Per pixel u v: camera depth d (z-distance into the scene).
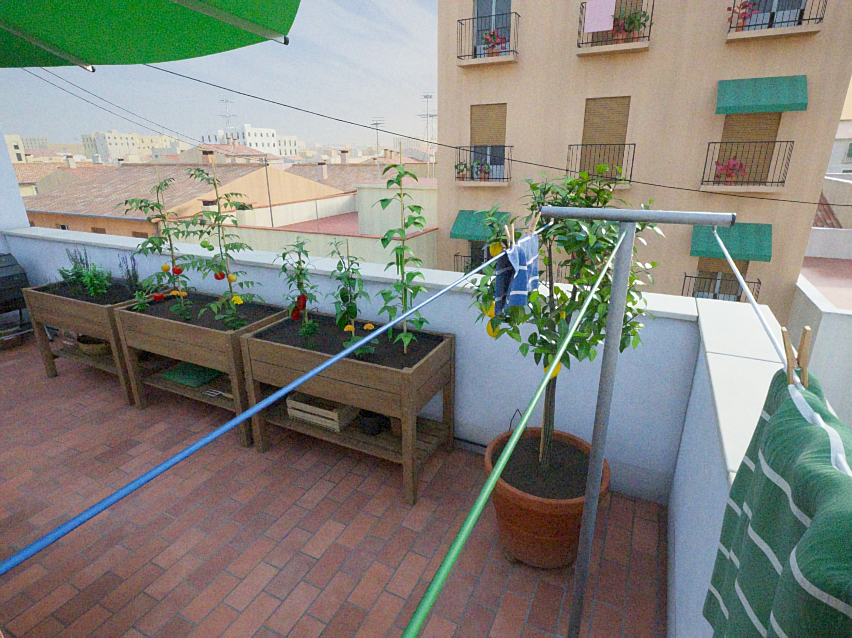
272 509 2.535
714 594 0.534
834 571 0.252
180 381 3.461
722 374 1.589
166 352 3.171
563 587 2.062
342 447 3.062
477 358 2.787
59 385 3.935
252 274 3.431
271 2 0.832
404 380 2.310
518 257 1.004
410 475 2.482
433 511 2.507
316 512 2.510
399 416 2.402
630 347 2.367
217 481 2.757
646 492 2.555
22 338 4.964
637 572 2.131
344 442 2.742
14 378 4.069
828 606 0.252
